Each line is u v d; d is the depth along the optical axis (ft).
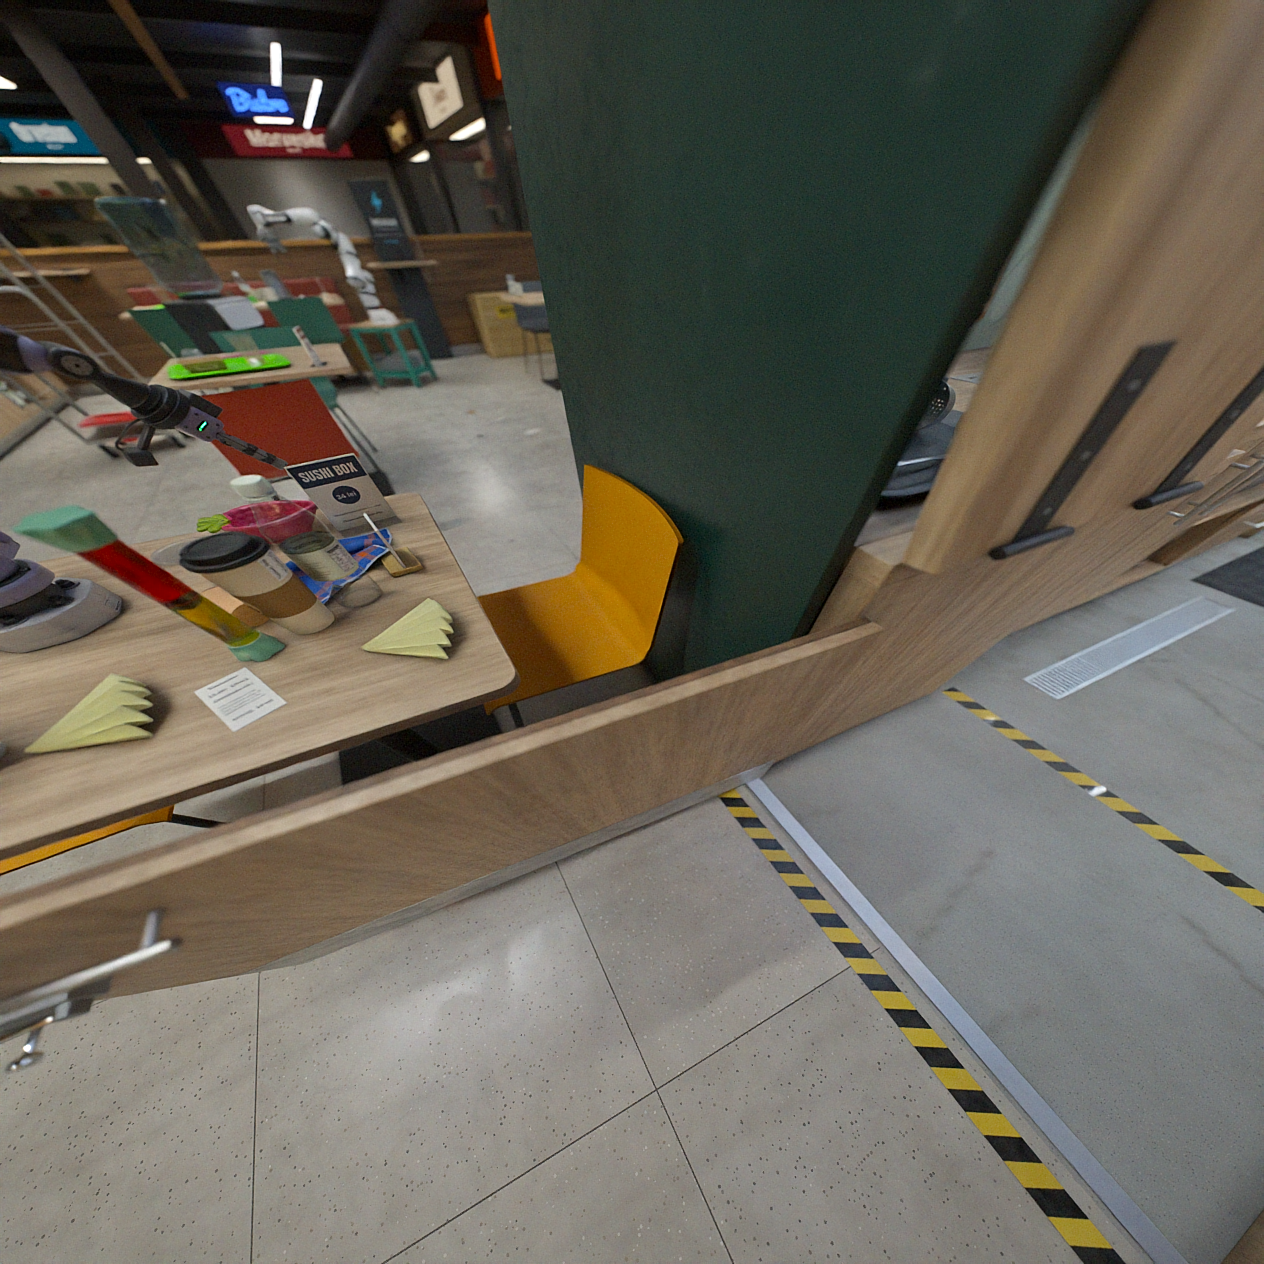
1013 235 0.784
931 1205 2.083
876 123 0.828
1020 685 4.362
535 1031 2.567
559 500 7.549
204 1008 2.679
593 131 1.465
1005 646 4.759
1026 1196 2.096
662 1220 2.070
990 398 0.969
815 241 1.027
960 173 0.764
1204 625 4.917
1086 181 0.715
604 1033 2.554
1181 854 3.186
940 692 4.321
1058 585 2.662
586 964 2.794
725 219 1.202
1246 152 0.713
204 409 1.915
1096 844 3.252
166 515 7.480
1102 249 0.736
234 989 2.743
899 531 1.556
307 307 10.739
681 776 2.282
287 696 1.671
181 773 1.441
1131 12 0.587
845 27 0.799
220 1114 2.353
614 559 3.093
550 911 3.016
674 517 2.336
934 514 1.208
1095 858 3.182
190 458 9.396
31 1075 2.481
